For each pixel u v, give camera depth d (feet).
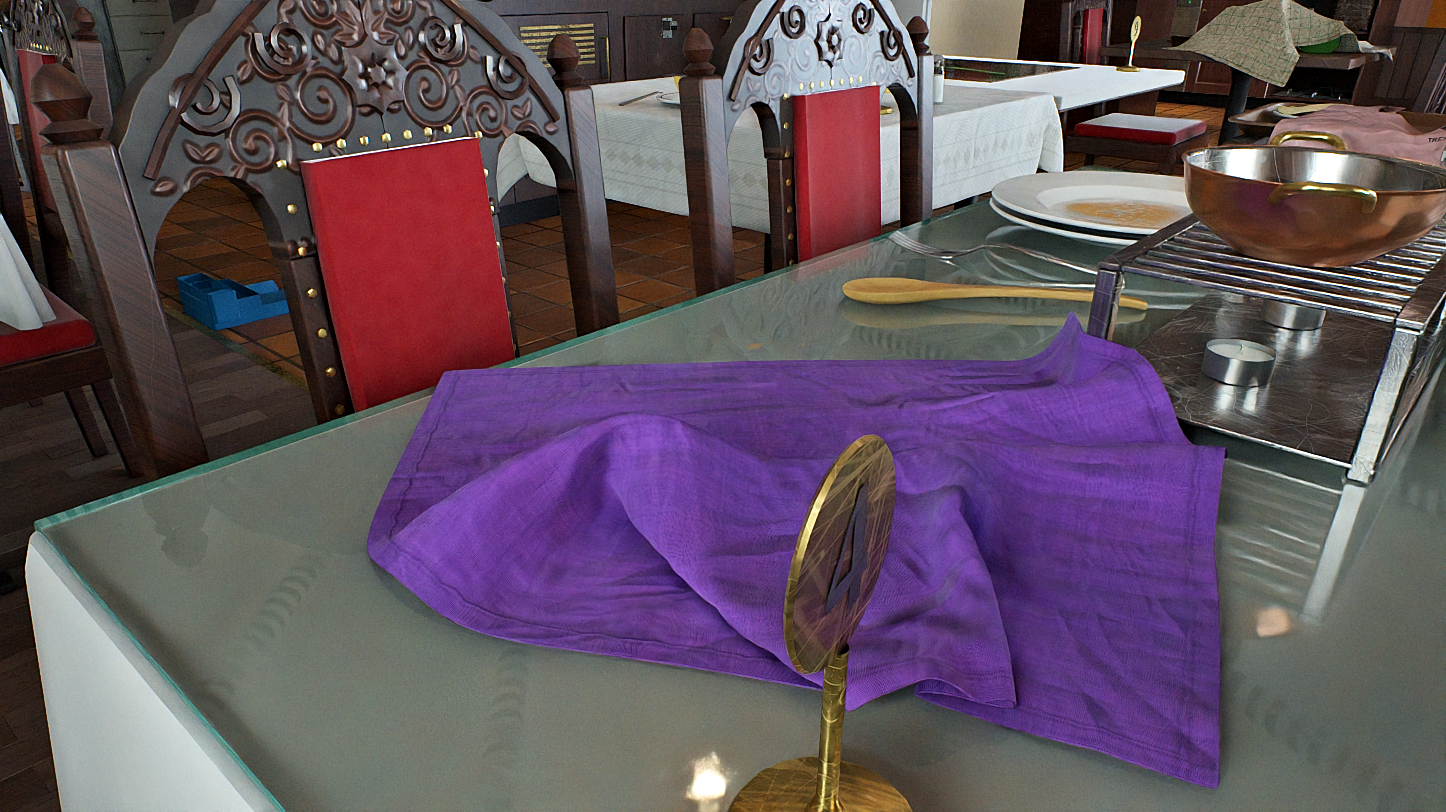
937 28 14.050
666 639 1.157
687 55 3.066
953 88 6.559
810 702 1.094
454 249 2.495
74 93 1.824
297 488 1.540
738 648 1.142
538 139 2.753
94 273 1.904
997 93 6.334
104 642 1.202
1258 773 1.000
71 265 11.240
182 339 9.013
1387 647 1.187
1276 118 5.703
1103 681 1.091
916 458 1.461
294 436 1.683
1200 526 1.371
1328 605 1.266
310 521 1.448
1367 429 1.492
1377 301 1.492
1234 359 1.796
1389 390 1.455
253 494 1.521
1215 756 0.988
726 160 3.199
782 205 3.497
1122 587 1.259
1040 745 1.034
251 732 1.047
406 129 2.385
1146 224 2.877
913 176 4.122
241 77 2.059
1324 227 1.537
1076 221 2.672
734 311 2.349
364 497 1.514
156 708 1.098
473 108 2.527
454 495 1.293
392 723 1.061
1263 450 1.676
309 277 2.263
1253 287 1.554
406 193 2.363
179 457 2.081
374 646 1.181
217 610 1.246
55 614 1.324
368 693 1.104
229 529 1.426
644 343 2.145
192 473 1.566
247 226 12.988
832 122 3.525
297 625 1.218
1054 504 1.440
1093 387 1.677
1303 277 1.609
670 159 5.240
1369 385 1.816
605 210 2.943
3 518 6.072
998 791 0.976
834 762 0.829
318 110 2.203
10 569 5.559
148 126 1.936
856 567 0.766
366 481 1.562
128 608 1.249
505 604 1.213
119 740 1.240
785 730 1.053
